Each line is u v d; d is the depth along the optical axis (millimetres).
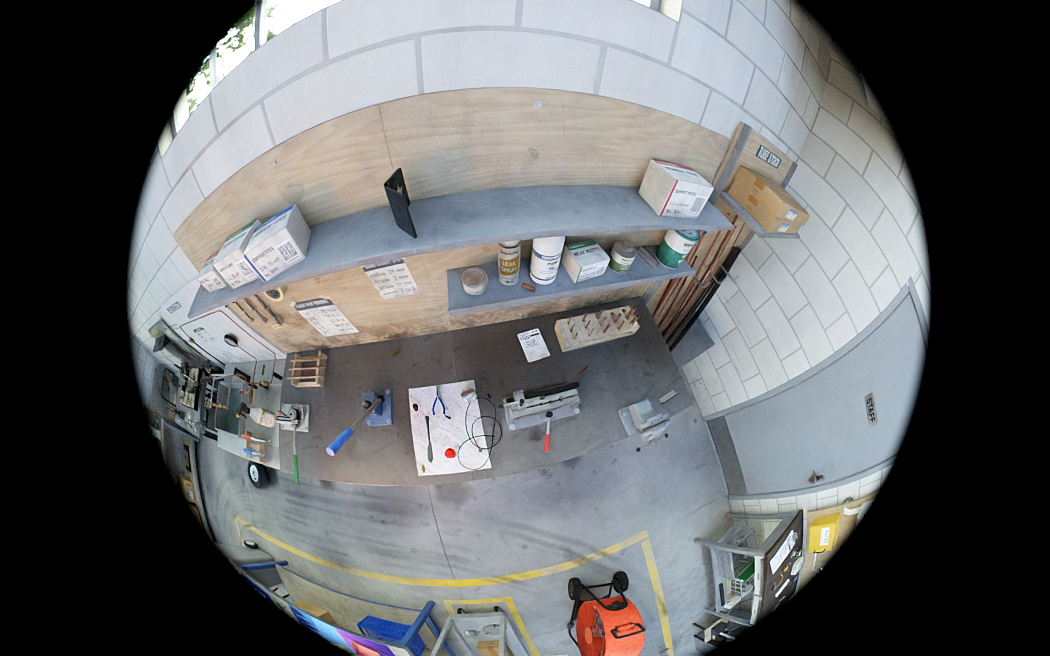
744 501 950
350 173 417
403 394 892
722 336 1479
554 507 1272
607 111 452
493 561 969
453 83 353
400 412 844
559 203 553
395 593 594
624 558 965
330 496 1025
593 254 744
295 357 839
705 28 226
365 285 717
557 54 337
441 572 845
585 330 1063
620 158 573
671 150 564
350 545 793
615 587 746
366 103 321
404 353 1004
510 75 366
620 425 879
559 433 856
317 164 360
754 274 1143
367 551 810
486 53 313
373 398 788
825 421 508
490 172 538
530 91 390
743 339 1277
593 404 934
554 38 304
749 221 602
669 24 247
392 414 833
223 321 517
